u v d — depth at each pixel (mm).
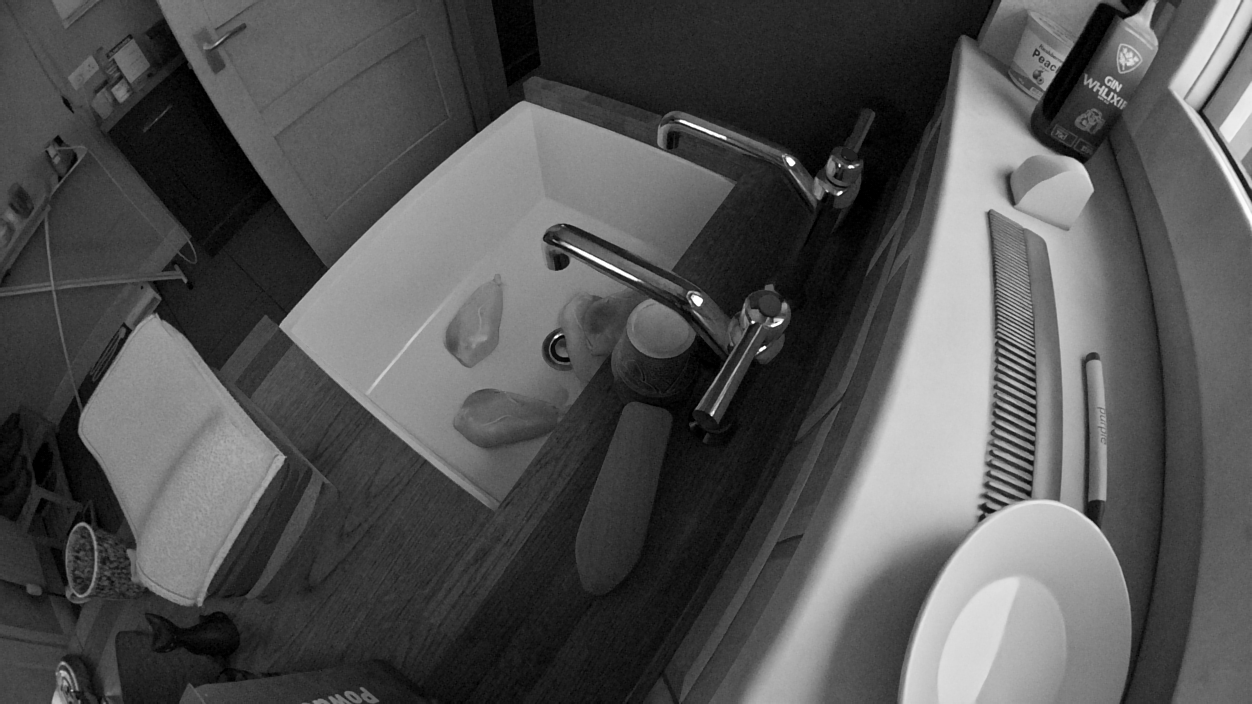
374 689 281
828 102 507
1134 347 165
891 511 136
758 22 469
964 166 216
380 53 1320
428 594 378
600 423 454
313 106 1238
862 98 475
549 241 336
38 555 915
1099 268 188
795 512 226
